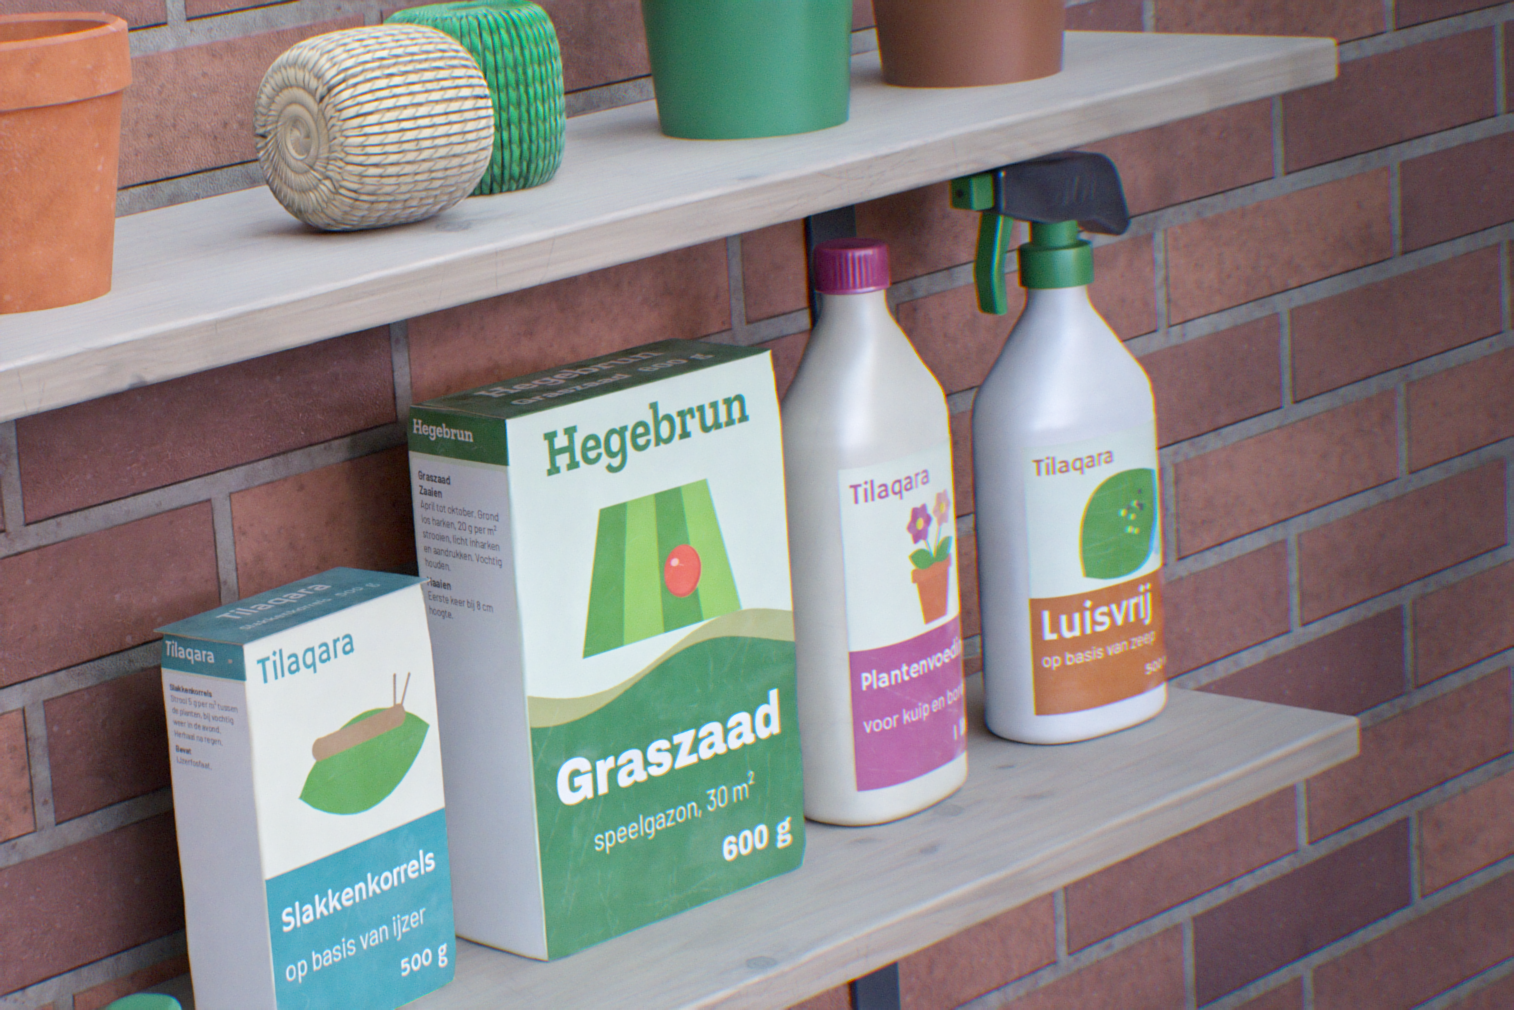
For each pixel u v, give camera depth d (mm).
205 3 1741
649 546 1765
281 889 1659
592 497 1740
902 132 1758
